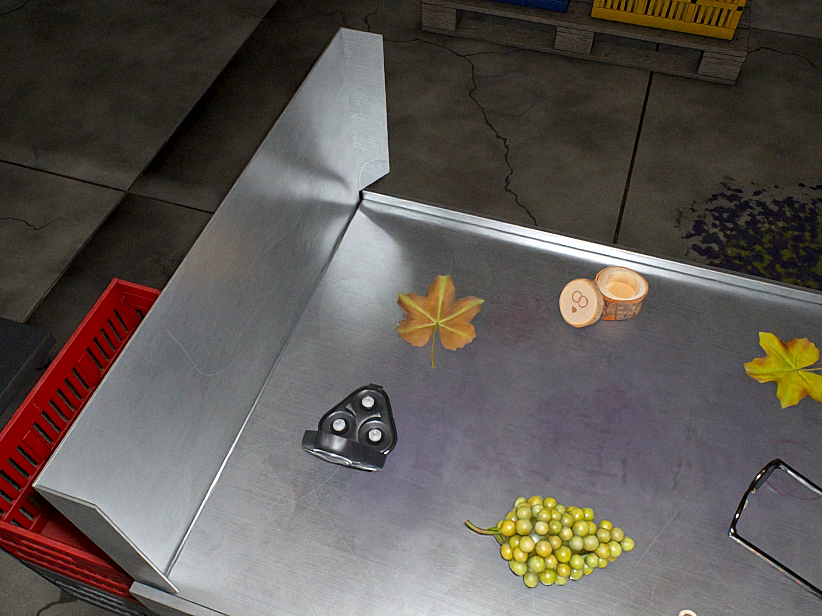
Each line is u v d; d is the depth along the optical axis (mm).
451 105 2614
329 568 782
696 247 2189
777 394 893
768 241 2198
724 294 991
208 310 726
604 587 764
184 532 802
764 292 992
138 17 2992
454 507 819
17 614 1596
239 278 776
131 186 2404
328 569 781
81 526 593
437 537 799
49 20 2992
